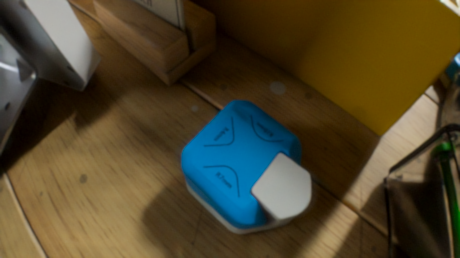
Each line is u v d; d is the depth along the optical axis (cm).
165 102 17.5
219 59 19.8
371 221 13.7
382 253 12.5
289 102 17.9
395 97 13.6
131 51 19.3
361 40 12.9
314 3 13.5
